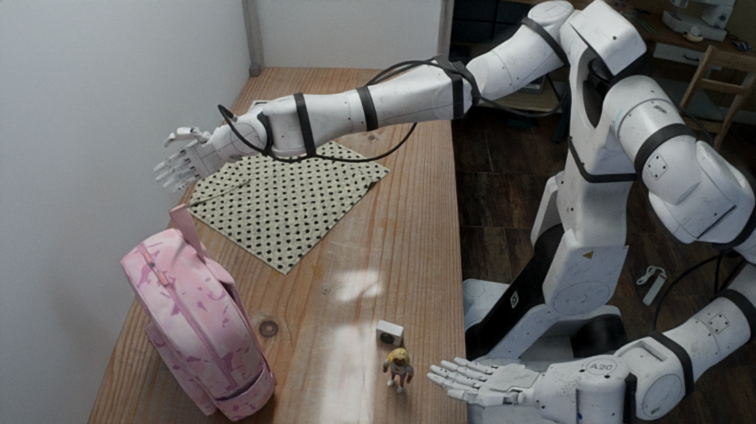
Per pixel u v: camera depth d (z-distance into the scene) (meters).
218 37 1.289
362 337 0.879
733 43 2.203
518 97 2.531
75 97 0.674
